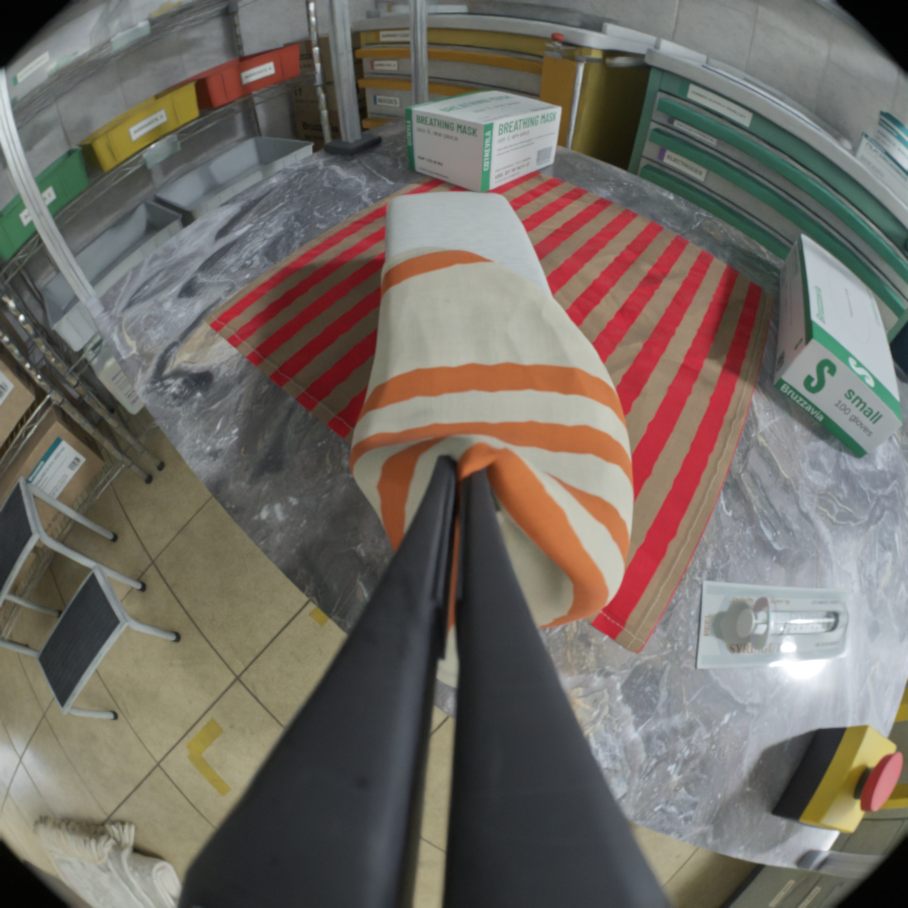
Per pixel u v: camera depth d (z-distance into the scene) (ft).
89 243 2.463
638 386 0.892
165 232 2.369
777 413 0.873
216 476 0.790
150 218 2.881
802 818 0.321
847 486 0.773
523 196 1.280
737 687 0.585
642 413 0.859
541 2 2.101
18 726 1.924
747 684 0.584
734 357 0.950
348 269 1.075
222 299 1.046
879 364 0.715
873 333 0.778
